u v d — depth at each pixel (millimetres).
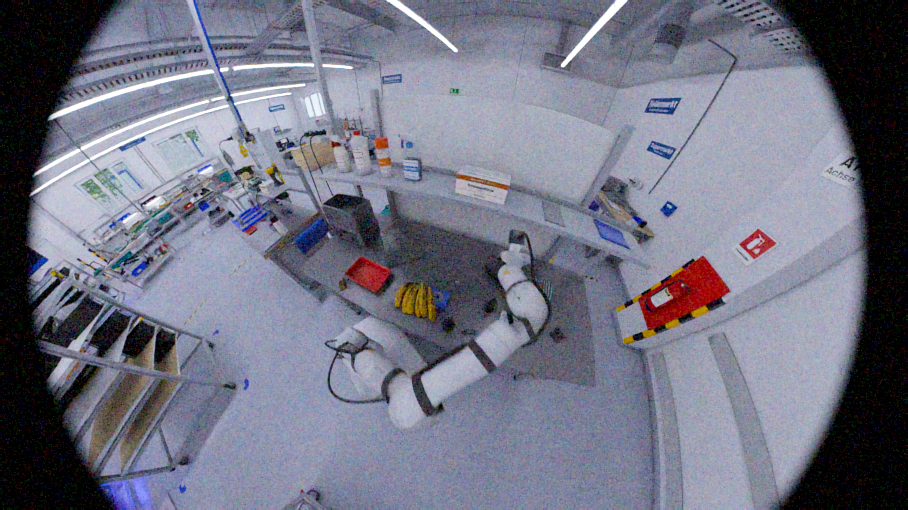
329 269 906
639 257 485
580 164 592
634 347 1291
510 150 684
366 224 975
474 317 775
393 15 1250
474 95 3932
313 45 428
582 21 1513
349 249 1028
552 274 977
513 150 679
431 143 791
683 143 1022
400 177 771
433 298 741
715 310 530
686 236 1051
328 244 1049
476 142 714
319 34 2356
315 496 450
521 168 727
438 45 2476
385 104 686
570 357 630
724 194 607
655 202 1560
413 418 208
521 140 632
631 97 1901
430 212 1165
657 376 942
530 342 270
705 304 591
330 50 2179
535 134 589
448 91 4046
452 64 3391
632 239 570
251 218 1246
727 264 475
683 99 859
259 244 997
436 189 688
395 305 770
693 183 955
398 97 644
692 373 627
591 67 2255
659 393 832
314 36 401
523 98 3544
